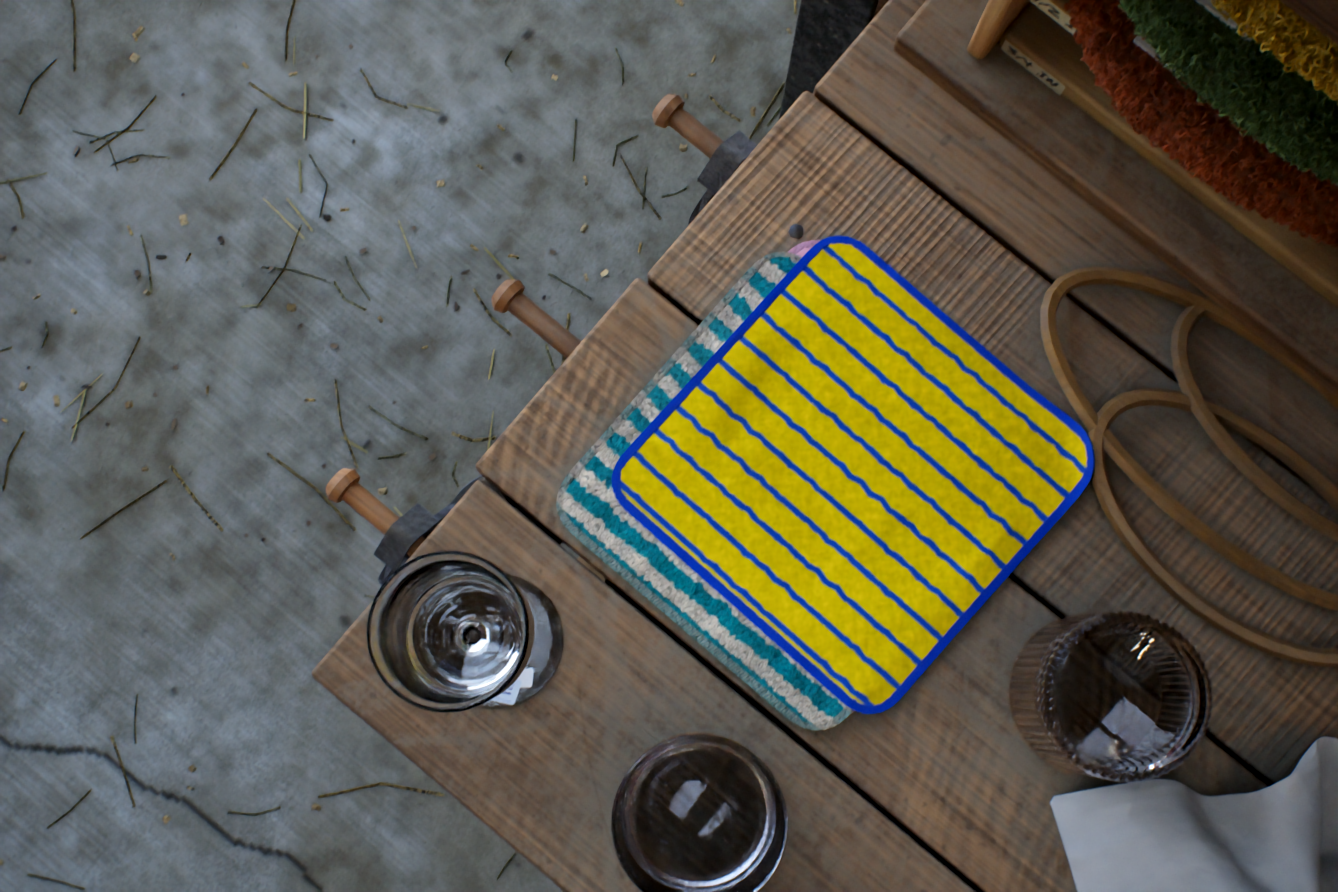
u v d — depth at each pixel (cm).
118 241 190.4
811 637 99.0
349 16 193.4
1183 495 100.7
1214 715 99.2
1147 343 101.7
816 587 99.3
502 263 190.1
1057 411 100.8
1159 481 100.8
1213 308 100.7
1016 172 102.9
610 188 191.1
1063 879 98.1
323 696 184.6
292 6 193.4
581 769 98.9
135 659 185.1
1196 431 101.1
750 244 102.5
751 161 103.1
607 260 190.1
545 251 190.2
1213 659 99.6
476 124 191.9
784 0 193.6
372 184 191.1
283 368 188.7
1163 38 73.2
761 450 100.3
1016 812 98.5
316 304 189.6
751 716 99.2
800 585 99.3
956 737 99.0
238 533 186.6
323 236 190.5
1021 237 102.5
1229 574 100.2
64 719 184.4
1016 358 101.7
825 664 98.8
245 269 190.0
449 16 193.4
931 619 99.1
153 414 188.2
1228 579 100.1
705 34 193.1
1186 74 72.9
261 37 193.1
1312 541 100.4
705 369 100.8
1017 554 99.8
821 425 100.4
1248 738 99.1
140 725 184.3
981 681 99.4
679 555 99.6
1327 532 98.9
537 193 191.0
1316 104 72.7
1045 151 88.7
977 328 101.9
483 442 187.8
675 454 100.2
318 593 185.9
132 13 193.4
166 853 182.7
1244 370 101.5
